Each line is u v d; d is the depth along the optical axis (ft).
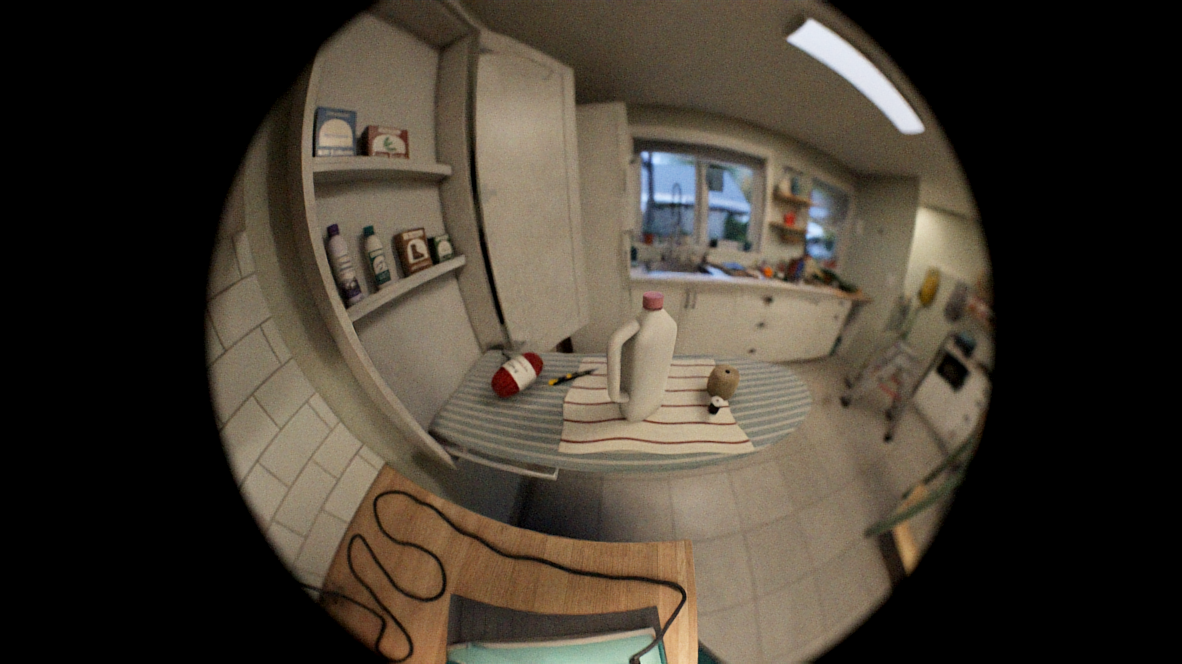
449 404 1.433
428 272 1.266
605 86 2.875
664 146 4.329
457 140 1.111
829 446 2.601
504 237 1.778
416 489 0.732
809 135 2.548
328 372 0.542
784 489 2.302
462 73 0.715
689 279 4.269
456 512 0.690
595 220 3.928
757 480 2.689
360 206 0.643
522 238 1.965
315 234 0.293
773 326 4.735
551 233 2.270
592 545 0.636
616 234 4.047
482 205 1.474
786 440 3.229
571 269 2.746
